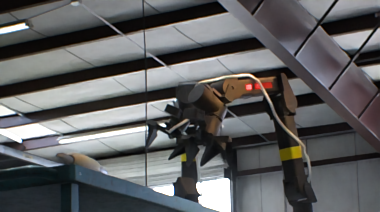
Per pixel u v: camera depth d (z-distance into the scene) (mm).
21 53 14628
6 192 2295
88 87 16225
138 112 17330
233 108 17089
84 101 16931
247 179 18565
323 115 17347
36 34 14341
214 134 2844
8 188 2270
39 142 18711
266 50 14749
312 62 13453
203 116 2813
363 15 13776
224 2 11195
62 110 17163
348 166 17762
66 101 16905
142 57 15181
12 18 13805
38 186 2242
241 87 2954
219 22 13867
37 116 17366
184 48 14816
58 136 18555
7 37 14439
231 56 15006
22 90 16071
